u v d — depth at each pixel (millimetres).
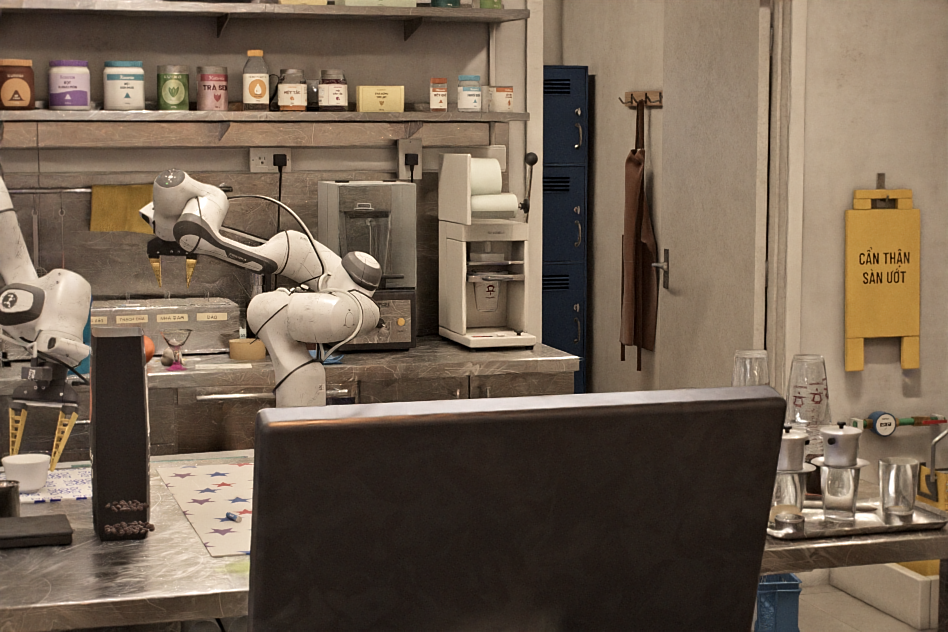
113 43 5072
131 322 4866
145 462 2811
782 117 5753
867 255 5817
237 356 4834
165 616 2497
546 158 7663
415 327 5004
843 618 5537
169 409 4625
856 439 2925
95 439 2791
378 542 1072
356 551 1070
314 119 5002
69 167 5037
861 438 5926
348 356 4911
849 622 5492
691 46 6339
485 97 5343
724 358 6140
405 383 4808
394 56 5319
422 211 5388
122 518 2813
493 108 5246
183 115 4893
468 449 1066
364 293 4102
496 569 1104
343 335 3859
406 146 5281
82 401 4557
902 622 5492
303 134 5256
